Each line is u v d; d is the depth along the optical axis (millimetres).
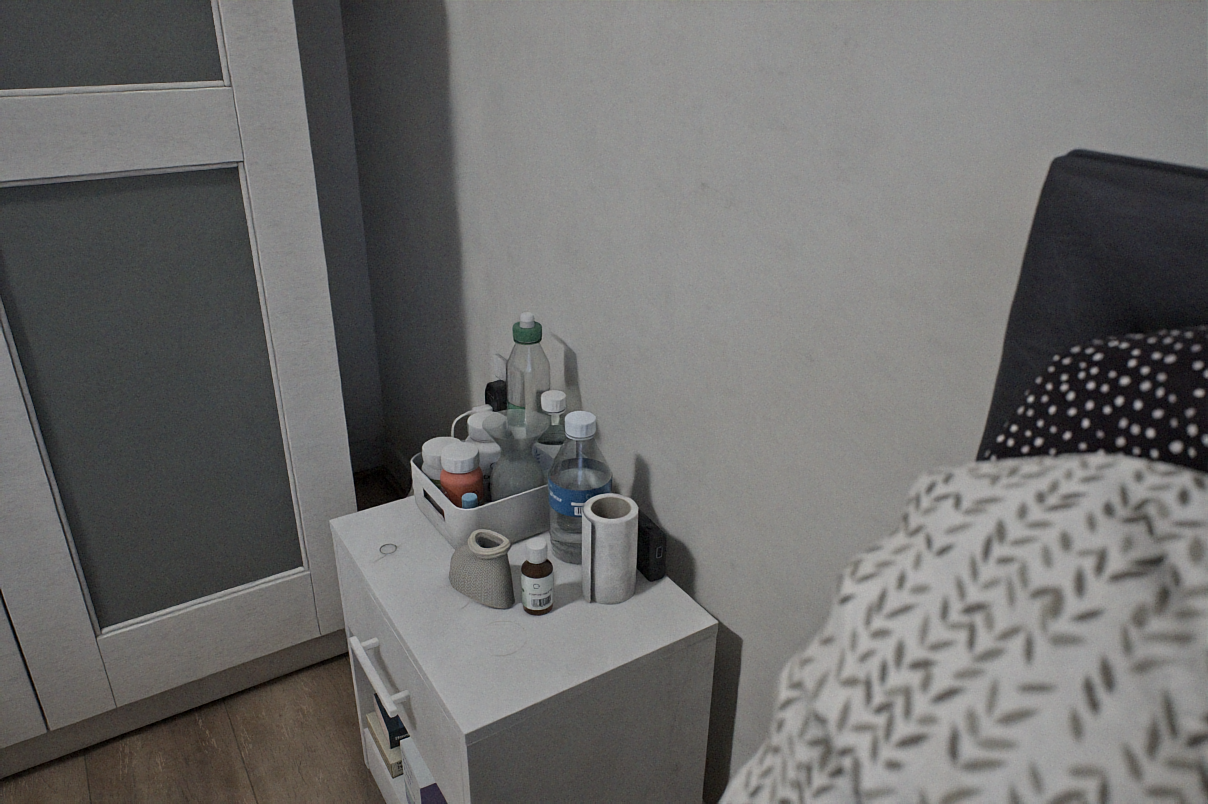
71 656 1178
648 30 862
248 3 1002
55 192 982
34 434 1055
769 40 729
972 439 647
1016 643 296
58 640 1160
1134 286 438
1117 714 264
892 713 300
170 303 1090
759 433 856
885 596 335
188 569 1235
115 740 1293
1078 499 322
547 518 1052
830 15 670
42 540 1102
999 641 300
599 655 871
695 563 1007
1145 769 254
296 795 1210
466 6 1180
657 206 914
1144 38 490
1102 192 445
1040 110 549
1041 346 489
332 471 1283
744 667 969
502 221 1234
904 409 695
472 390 1477
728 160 805
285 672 1412
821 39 683
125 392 1101
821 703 317
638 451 1059
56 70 941
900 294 673
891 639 319
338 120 1681
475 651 874
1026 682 286
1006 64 561
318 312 1182
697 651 918
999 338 609
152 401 1123
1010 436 450
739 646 968
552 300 1160
